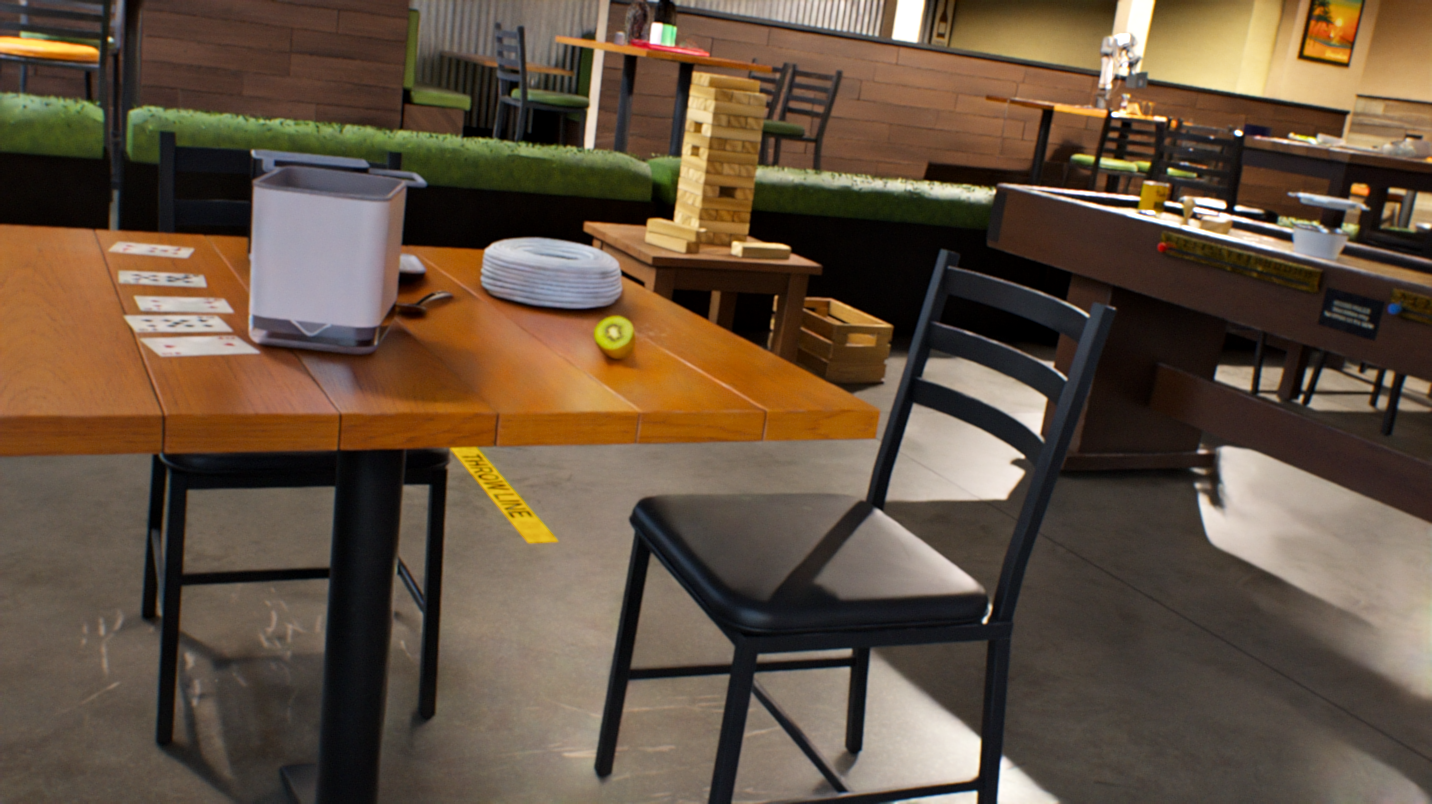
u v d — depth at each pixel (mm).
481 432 1143
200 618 2357
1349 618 3148
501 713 2179
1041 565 3217
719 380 1363
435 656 2105
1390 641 3038
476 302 1573
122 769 1879
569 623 2545
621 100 7397
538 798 1953
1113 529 3567
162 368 1135
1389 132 10780
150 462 3073
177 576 1898
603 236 4548
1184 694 2609
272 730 2033
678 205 4703
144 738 1963
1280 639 2959
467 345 1362
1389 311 2939
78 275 1430
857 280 5545
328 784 1592
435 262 1787
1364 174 5384
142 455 3110
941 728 2336
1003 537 3380
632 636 1973
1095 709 2491
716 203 4570
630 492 3327
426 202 4664
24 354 1120
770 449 3859
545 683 2299
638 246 4328
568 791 1982
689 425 1238
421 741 2061
